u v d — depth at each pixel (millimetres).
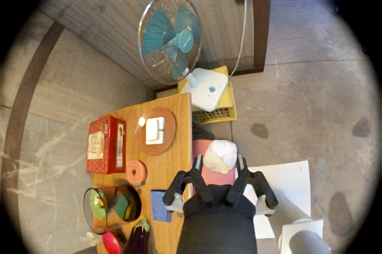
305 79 748
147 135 432
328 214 530
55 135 451
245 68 875
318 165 630
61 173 456
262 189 142
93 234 421
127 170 455
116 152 465
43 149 395
